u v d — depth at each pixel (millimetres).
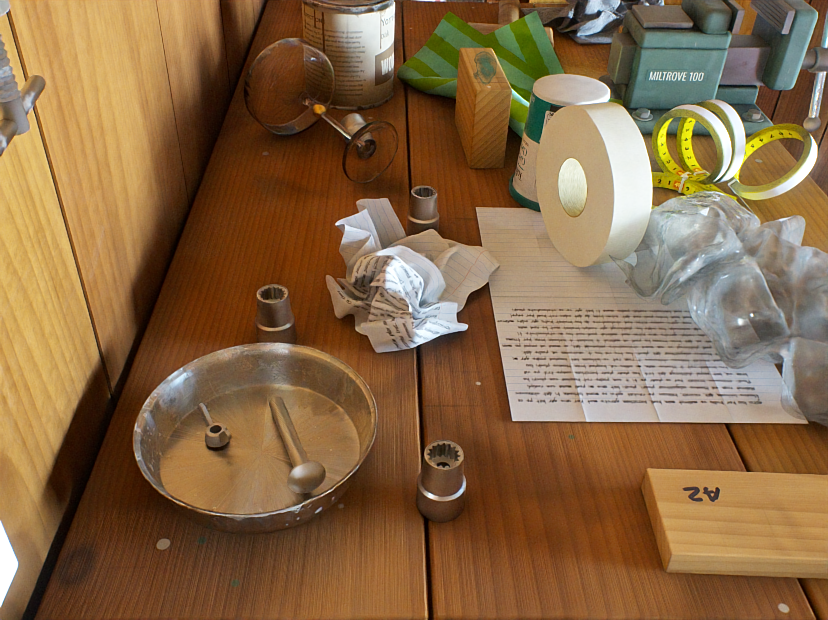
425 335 614
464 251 694
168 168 731
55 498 487
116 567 471
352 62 950
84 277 527
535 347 637
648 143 938
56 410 487
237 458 523
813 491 508
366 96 980
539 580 472
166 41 724
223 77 982
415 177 857
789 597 469
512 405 585
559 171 720
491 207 809
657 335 654
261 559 477
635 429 571
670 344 646
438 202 816
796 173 789
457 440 557
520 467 540
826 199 844
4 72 308
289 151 895
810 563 471
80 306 523
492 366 620
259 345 568
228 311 664
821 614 462
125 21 609
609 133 645
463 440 558
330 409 560
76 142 512
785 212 820
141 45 649
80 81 519
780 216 813
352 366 615
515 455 548
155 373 602
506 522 504
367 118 970
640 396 596
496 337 648
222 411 556
